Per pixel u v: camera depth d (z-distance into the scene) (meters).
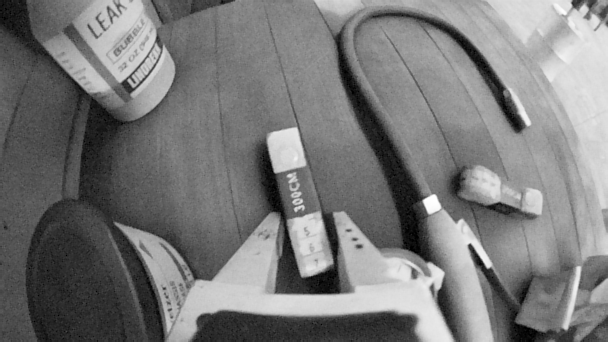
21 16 0.076
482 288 0.149
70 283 0.067
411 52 0.224
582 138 1.315
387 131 0.172
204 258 0.155
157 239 0.137
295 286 0.152
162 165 0.177
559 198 0.175
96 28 0.094
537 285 0.132
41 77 0.128
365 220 0.168
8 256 0.071
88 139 0.184
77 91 0.199
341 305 0.058
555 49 0.815
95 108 0.196
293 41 0.222
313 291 0.151
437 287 0.132
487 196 0.154
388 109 0.198
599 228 0.160
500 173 0.182
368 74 0.210
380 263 0.102
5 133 0.090
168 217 0.163
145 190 0.169
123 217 0.161
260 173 0.177
